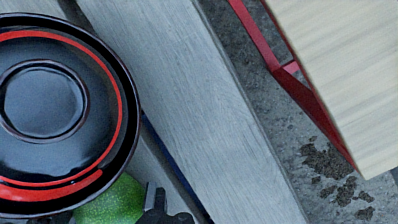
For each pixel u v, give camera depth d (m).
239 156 0.243
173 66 0.222
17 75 0.145
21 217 0.153
